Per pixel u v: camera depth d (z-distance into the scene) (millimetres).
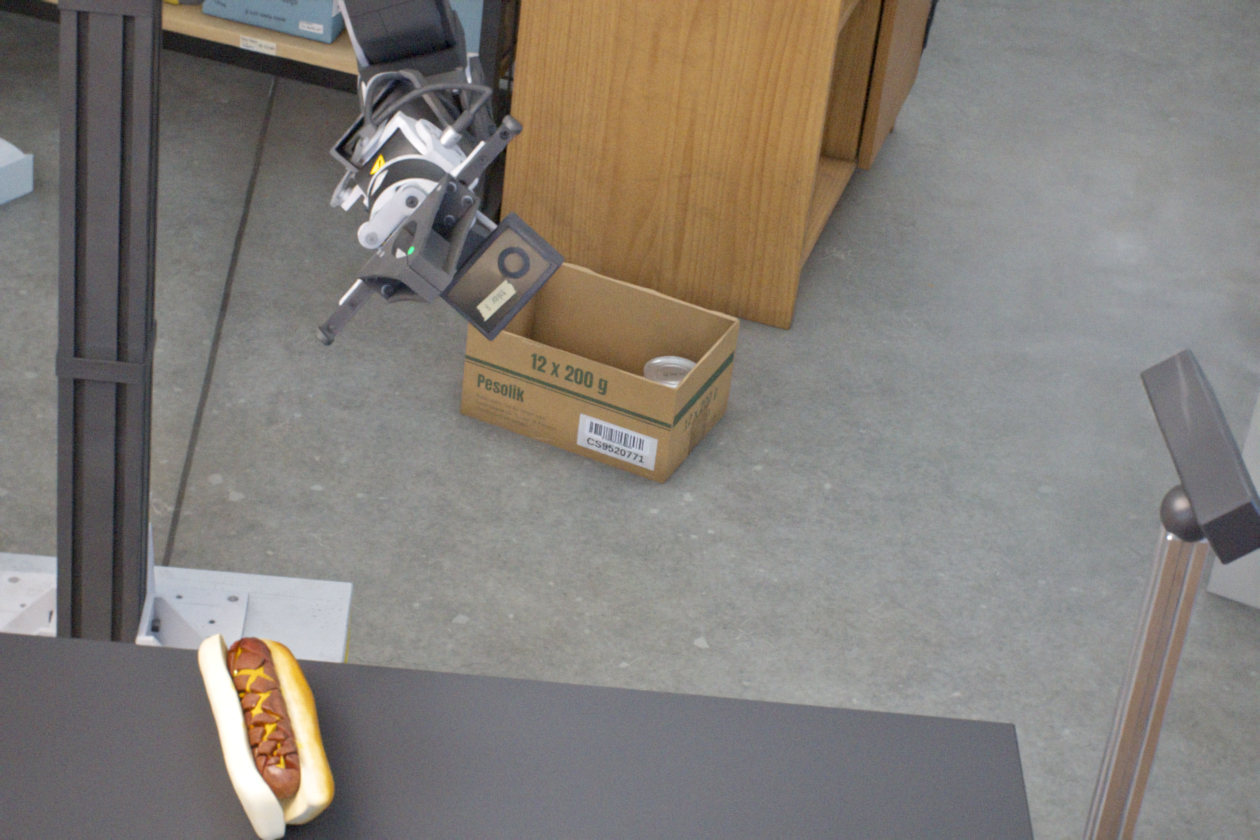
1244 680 3268
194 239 3835
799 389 3685
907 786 1849
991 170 4253
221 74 4242
